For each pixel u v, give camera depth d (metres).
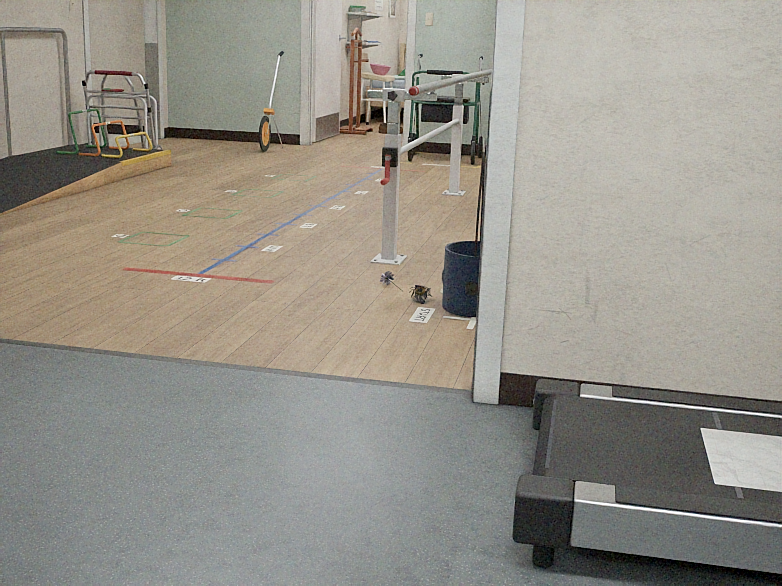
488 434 2.541
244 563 1.880
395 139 4.289
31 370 2.880
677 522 1.793
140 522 2.020
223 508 2.094
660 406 2.326
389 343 3.262
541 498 1.837
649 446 2.091
